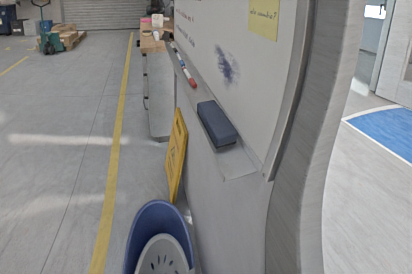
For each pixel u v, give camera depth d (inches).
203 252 21.18
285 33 8.59
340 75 5.67
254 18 11.33
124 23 212.57
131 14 212.77
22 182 35.03
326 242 26.93
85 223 28.55
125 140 53.08
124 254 20.57
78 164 41.79
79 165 41.50
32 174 36.92
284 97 8.16
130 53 133.94
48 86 82.99
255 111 10.91
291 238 7.23
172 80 49.69
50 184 35.02
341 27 5.52
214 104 15.69
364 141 42.79
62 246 26.34
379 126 47.38
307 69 7.44
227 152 11.39
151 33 58.78
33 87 80.27
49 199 32.07
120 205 31.75
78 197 32.80
